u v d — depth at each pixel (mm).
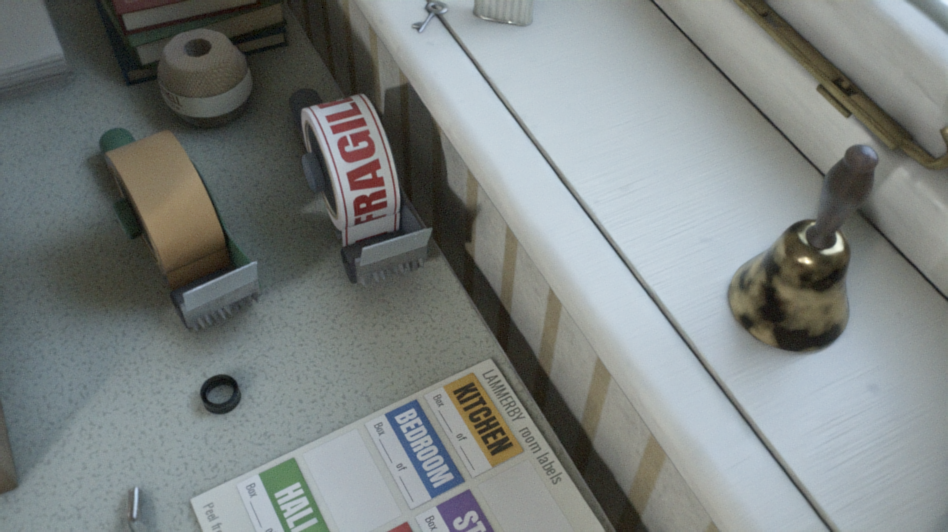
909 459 479
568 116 619
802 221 496
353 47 925
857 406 496
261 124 871
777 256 496
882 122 540
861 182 443
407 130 861
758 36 602
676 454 485
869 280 546
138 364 713
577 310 535
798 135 599
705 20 643
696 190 584
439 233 886
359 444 675
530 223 565
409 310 752
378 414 690
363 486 656
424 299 759
